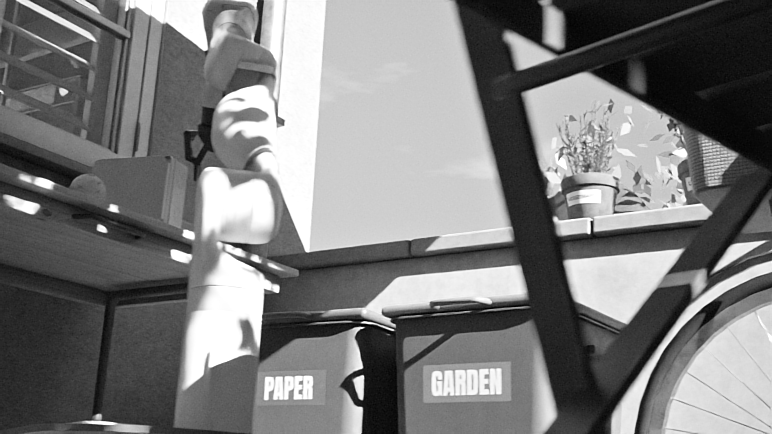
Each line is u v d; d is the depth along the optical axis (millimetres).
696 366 2151
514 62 425
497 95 429
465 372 1955
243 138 1338
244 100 1401
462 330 1981
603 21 424
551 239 423
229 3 1847
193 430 913
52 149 2313
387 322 2192
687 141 1785
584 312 1970
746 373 2090
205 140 1904
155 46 2636
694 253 501
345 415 2100
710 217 535
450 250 2551
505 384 1899
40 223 1727
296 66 3155
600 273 2329
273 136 1377
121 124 2508
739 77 471
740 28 425
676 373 1830
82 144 2391
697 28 362
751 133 523
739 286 1806
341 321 2140
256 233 1218
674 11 412
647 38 375
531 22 401
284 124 2908
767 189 543
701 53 448
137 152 2536
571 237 2375
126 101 2530
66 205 1596
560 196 4064
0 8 2235
